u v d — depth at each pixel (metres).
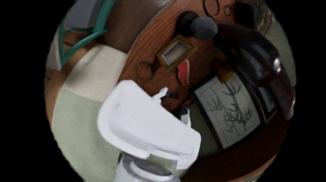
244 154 0.108
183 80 0.267
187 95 0.408
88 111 0.148
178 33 0.140
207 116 0.276
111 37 0.386
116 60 0.426
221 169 0.122
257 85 0.078
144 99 0.087
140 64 0.174
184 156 0.084
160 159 0.228
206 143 0.385
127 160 0.059
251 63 0.075
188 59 0.211
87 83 0.191
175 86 0.300
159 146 0.072
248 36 0.061
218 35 0.135
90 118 0.142
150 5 0.307
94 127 0.137
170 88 0.300
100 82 0.256
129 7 0.262
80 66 0.172
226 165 0.129
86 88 0.178
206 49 0.197
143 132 0.069
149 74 0.210
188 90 0.344
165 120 0.095
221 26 0.116
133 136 0.057
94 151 0.079
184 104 0.474
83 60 0.195
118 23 0.328
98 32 0.213
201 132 0.444
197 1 0.077
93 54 0.272
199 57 0.216
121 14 0.280
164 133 0.084
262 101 0.147
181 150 0.090
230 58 0.135
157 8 0.343
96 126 0.146
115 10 0.228
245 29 0.063
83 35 0.197
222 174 0.087
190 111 0.563
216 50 0.209
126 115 0.064
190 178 0.152
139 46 0.137
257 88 0.175
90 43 0.263
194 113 0.534
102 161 0.074
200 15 0.108
